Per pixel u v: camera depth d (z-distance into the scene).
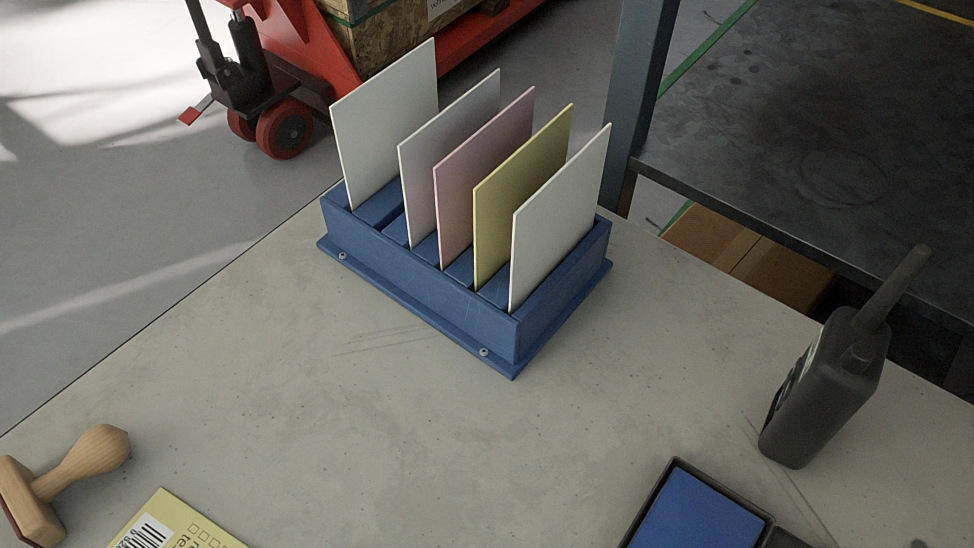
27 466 0.466
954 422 0.487
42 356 1.587
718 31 0.787
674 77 0.734
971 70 0.742
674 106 0.704
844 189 0.630
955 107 0.704
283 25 1.849
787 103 0.707
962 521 0.444
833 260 0.584
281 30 1.872
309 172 1.965
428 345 0.526
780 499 0.453
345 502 0.451
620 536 0.438
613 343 0.528
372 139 0.510
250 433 0.481
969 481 0.461
